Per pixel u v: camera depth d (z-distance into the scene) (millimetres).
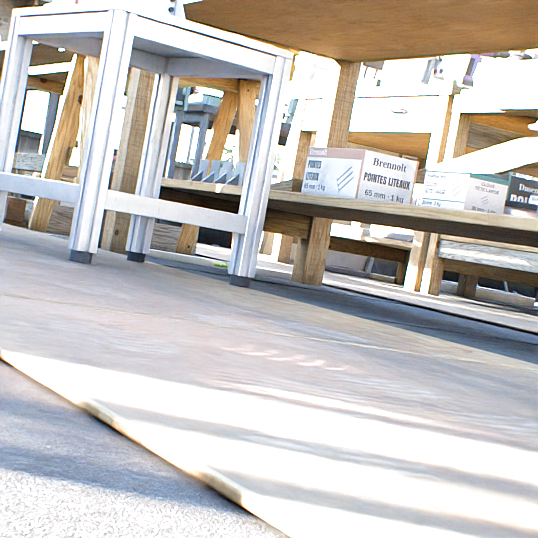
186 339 1176
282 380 977
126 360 929
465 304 4457
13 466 546
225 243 8604
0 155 2640
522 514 597
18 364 826
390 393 1025
